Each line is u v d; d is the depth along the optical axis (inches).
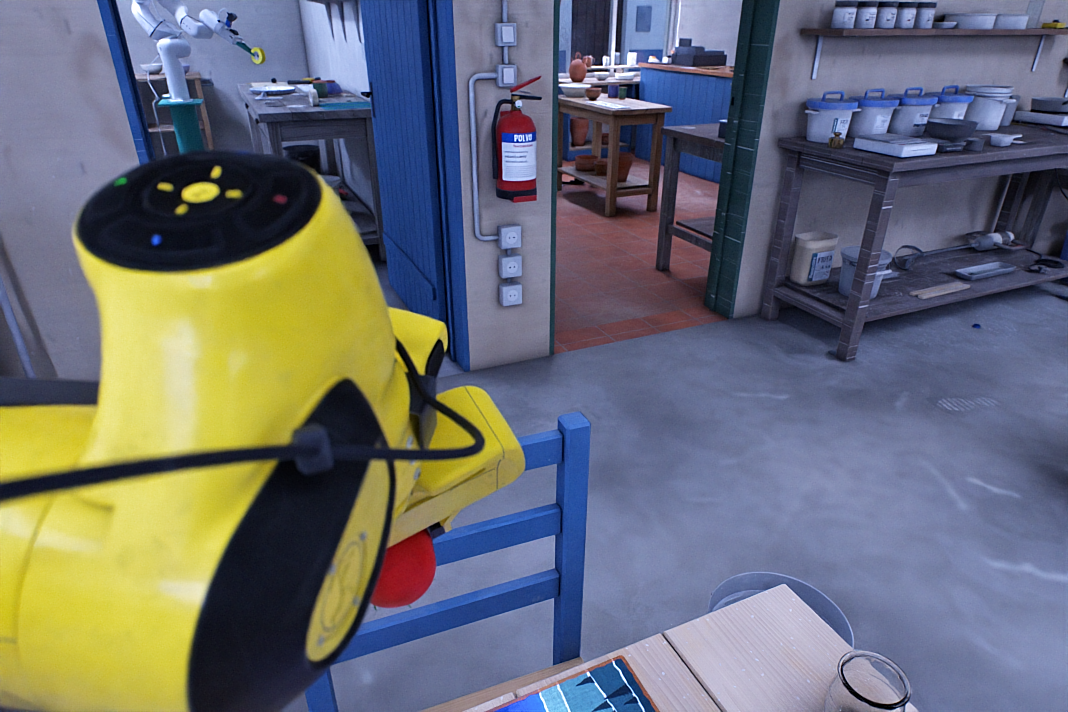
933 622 67.04
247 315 7.47
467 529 34.91
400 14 102.07
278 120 140.00
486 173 100.13
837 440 95.76
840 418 101.02
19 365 85.02
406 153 114.41
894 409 103.46
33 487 4.22
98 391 8.94
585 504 36.50
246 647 7.02
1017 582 71.88
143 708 6.99
